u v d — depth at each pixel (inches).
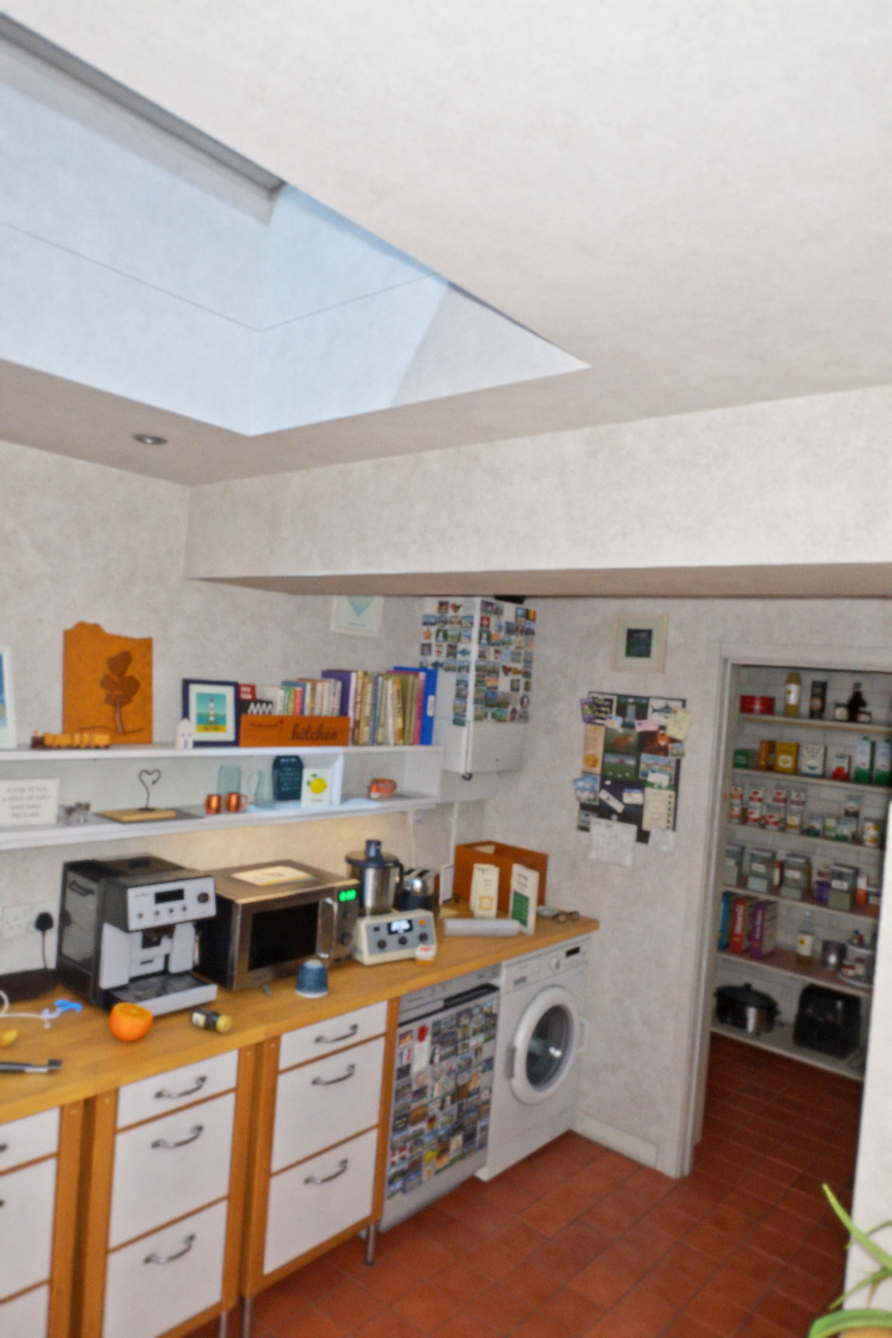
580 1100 140.78
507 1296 101.42
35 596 93.81
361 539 86.51
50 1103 72.19
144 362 72.00
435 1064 112.90
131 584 102.25
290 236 77.99
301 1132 94.66
